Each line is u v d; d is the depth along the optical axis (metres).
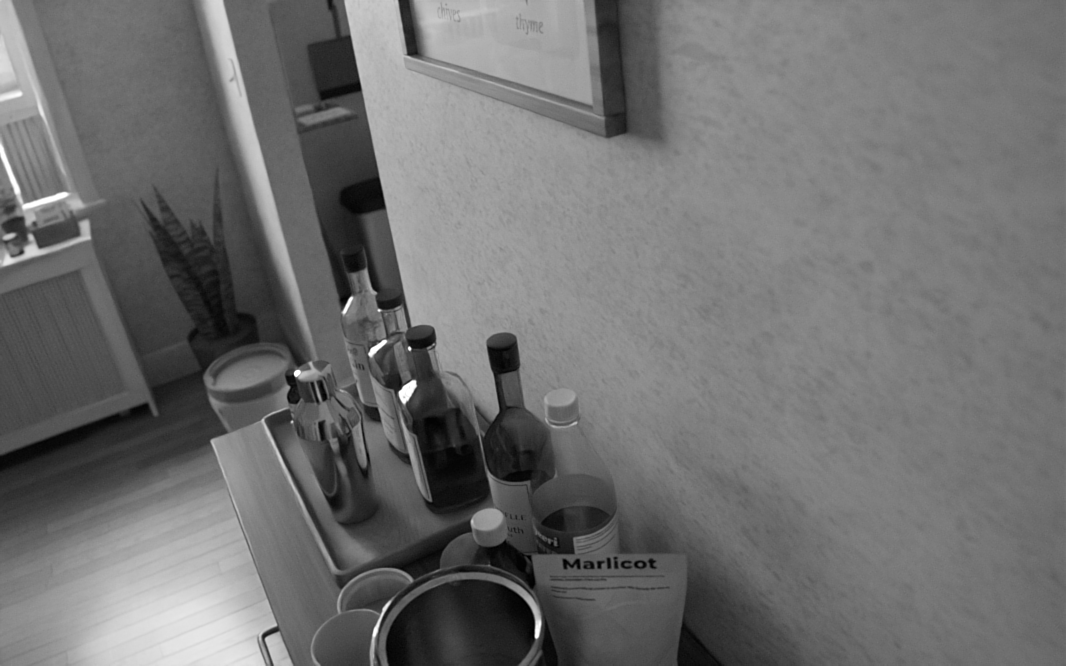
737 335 0.619
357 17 1.165
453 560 0.911
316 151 3.191
